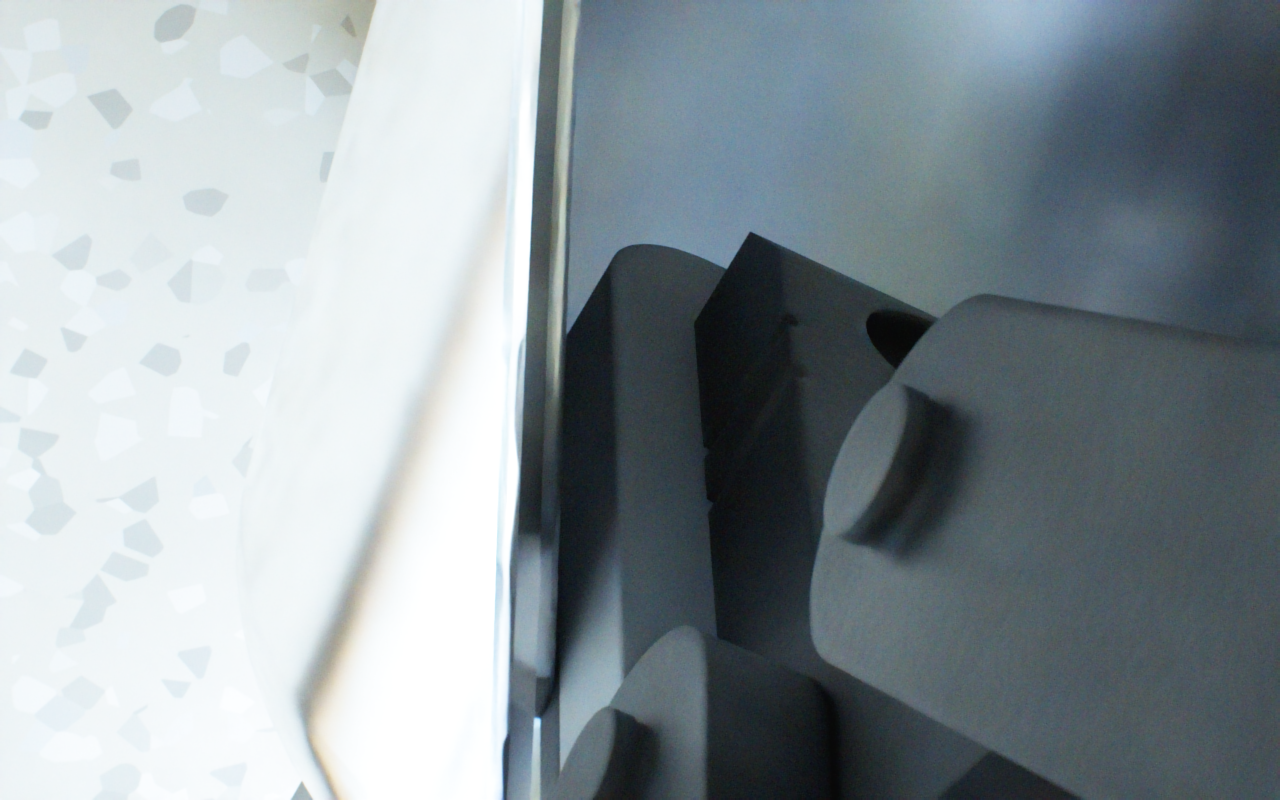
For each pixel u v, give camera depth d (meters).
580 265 0.180
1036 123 0.182
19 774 0.199
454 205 0.135
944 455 0.106
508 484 0.134
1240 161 0.179
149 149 0.179
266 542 0.151
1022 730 0.092
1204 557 0.087
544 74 0.131
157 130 0.178
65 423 0.187
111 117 0.177
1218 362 0.091
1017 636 0.095
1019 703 0.093
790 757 0.117
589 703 0.132
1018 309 0.105
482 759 0.138
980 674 0.097
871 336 0.150
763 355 0.145
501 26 0.131
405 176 0.138
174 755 0.200
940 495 0.105
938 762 0.110
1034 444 0.100
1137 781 0.085
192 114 0.178
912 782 0.112
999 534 0.099
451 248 0.135
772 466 0.138
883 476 0.105
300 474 0.147
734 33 0.176
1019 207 0.184
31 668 0.195
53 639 0.194
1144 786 0.085
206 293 0.184
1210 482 0.088
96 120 0.177
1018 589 0.097
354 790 0.144
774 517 0.135
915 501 0.106
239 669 0.197
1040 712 0.092
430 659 0.139
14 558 0.191
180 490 0.190
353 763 0.144
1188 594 0.087
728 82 0.178
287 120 0.179
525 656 0.136
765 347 0.145
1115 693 0.088
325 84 0.178
